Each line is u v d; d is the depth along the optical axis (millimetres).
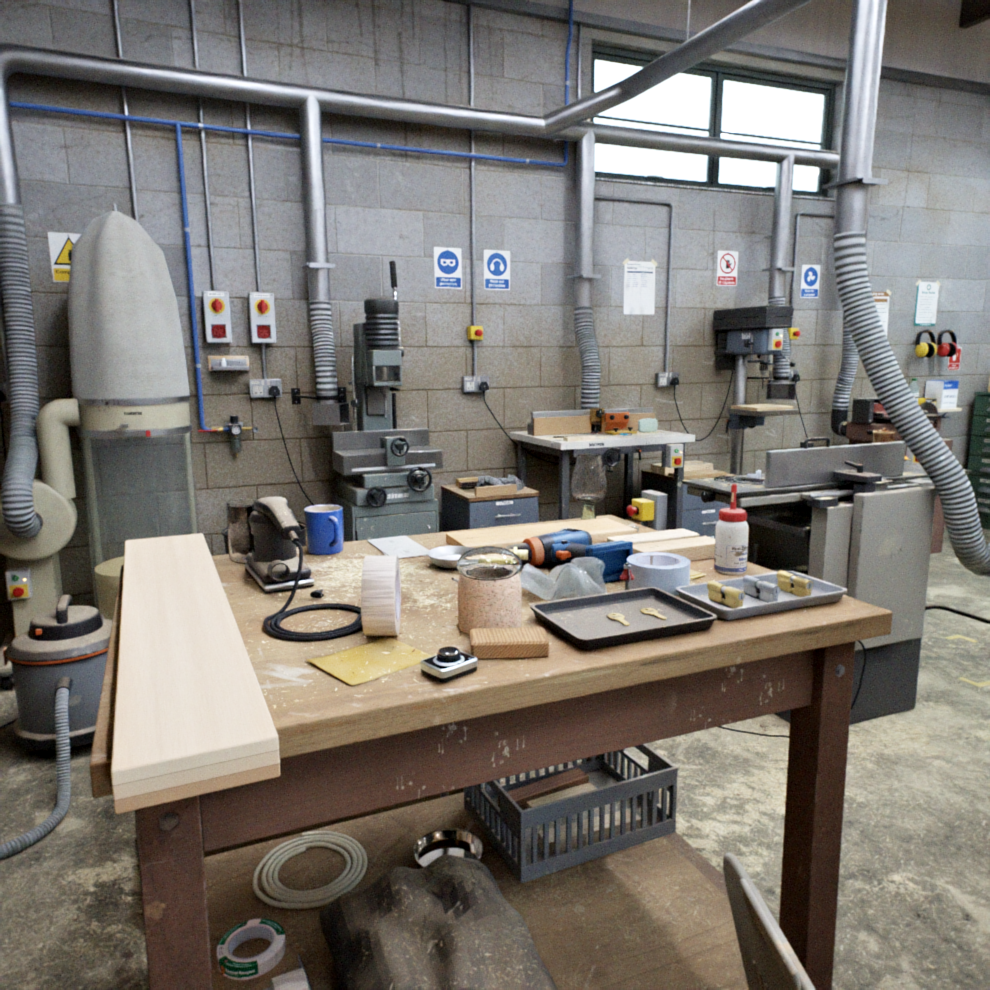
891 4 4891
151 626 1098
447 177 3949
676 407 4742
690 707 1210
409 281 3956
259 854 1707
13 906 1883
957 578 4505
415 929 1287
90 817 2232
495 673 1033
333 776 988
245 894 1583
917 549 2668
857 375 5292
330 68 3648
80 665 2512
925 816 2211
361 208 3803
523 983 1202
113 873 1991
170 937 916
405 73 3786
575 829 1722
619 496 4681
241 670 941
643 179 4462
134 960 1708
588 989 1343
